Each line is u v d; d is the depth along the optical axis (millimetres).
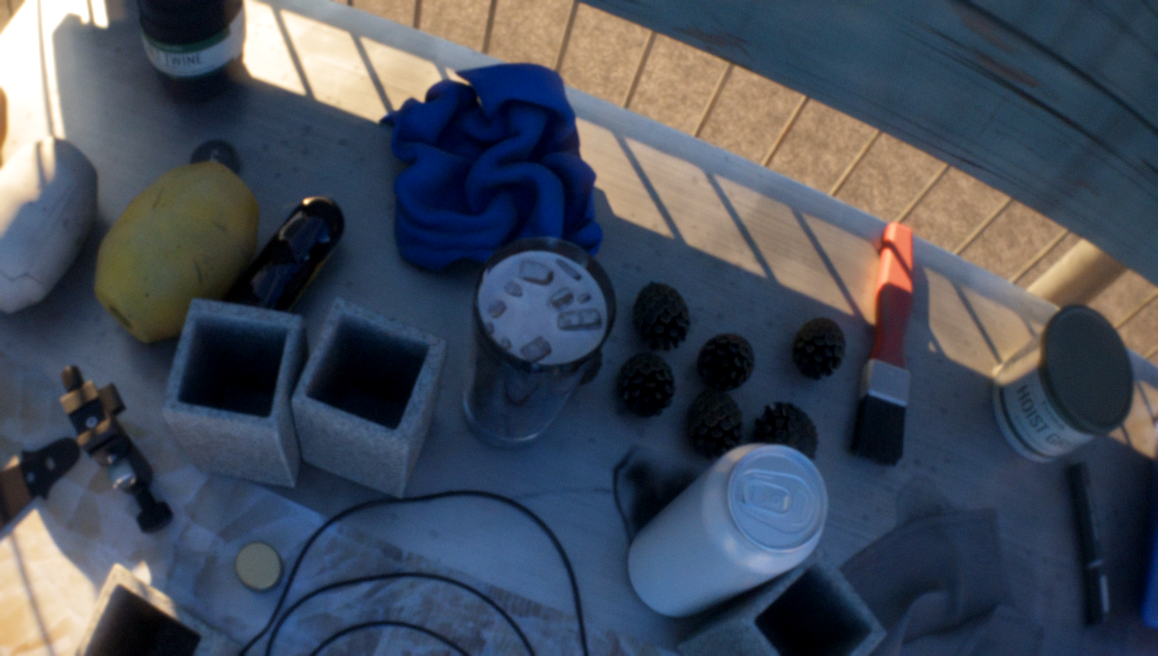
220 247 552
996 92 602
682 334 645
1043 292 933
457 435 603
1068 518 658
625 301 666
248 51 700
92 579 515
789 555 436
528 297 493
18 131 634
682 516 479
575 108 730
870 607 596
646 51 839
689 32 669
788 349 674
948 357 698
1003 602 606
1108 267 831
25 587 500
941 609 604
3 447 535
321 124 683
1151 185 597
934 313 713
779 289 694
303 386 481
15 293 529
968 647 578
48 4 690
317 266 606
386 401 593
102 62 674
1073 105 577
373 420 588
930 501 643
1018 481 664
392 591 552
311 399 479
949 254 741
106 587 415
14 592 496
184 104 670
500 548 577
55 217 537
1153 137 558
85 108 653
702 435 627
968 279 734
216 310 489
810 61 650
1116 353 632
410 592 554
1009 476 664
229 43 631
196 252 539
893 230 720
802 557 443
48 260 539
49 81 658
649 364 606
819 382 667
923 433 665
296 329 494
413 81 714
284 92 689
